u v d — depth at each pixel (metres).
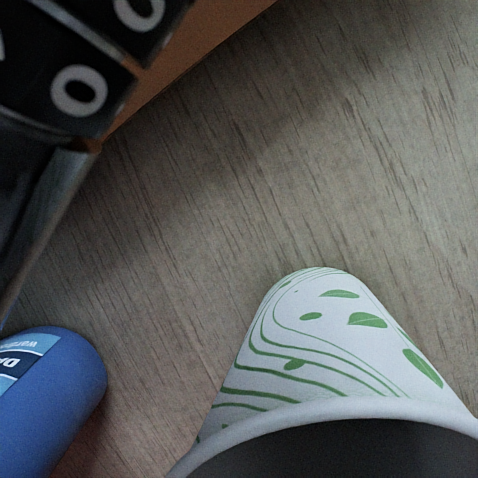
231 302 0.179
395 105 0.151
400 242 0.164
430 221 0.160
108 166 0.170
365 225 0.164
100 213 0.176
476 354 0.171
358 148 0.157
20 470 0.119
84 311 0.189
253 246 0.171
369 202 0.161
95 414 0.204
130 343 0.190
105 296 0.185
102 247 0.180
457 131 0.150
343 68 0.150
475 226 0.158
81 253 0.182
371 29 0.145
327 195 0.163
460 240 0.160
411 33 0.143
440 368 0.175
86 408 0.169
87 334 0.192
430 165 0.155
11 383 0.142
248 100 0.157
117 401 0.200
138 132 0.165
